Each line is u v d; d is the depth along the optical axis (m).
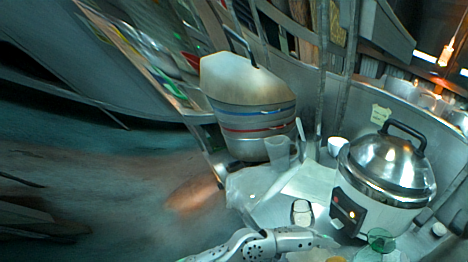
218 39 1.055
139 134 1.656
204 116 0.730
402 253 0.380
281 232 0.278
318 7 0.358
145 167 1.417
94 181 1.205
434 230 0.649
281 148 0.802
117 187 1.223
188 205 1.316
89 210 1.072
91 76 1.434
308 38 0.610
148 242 1.048
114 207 1.123
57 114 1.491
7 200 1.014
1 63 1.379
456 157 0.517
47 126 1.388
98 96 1.481
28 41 1.329
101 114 1.658
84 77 1.428
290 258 0.475
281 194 0.589
